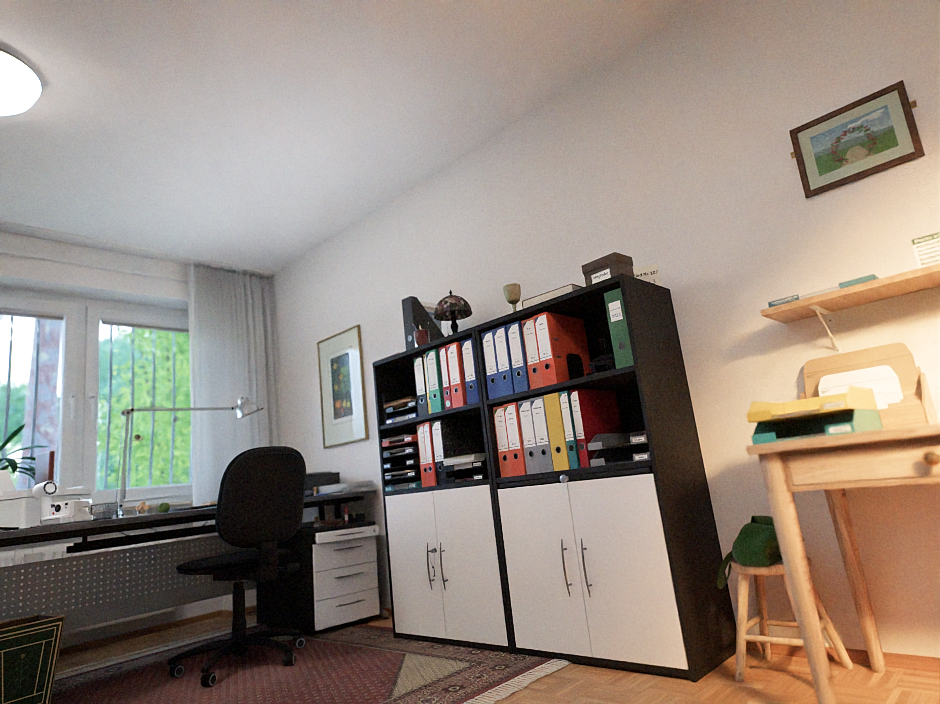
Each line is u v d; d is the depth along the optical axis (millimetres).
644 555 2183
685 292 2577
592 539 2335
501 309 3295
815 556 2168
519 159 3291
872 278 1908
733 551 2072
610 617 2258
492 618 2648
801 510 2209
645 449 2589
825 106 2263
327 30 2537
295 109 3014
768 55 2422
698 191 2574
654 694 1963
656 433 2233
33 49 2476
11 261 3910
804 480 1651
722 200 2500
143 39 2481
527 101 3162
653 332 2411
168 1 2315
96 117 2917
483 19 2574
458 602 2795
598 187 2924
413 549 3036
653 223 2706
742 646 2010
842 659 2014
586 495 2369
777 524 1677
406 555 3069
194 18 2404
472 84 2978
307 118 3094
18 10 2289
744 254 2420
